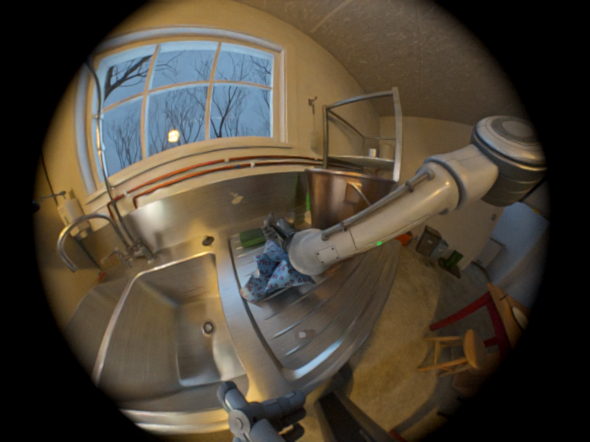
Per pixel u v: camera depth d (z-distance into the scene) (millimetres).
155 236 228
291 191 620
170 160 200
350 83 475
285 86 312
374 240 93
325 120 501
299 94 376
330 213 220
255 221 526
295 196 652
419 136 672
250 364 56
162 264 193
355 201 160
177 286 232
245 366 50
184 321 178
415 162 957
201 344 126
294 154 542
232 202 443
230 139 373
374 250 312
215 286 358
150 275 142
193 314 233
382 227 85
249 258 311
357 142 892
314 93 410
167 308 160
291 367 60
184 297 255
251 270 269
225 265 267
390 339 264
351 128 751
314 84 368
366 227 99
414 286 599
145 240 187
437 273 520
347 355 64
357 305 160
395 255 259
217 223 431
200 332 172
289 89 325
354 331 105
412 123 655
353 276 236
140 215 158
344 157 559
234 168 408
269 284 161
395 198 74
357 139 874
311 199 266
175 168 234
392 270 211
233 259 299
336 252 121
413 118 582
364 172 1241
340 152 780
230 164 389
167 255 239
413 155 940
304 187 667
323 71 316
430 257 809
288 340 110
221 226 448
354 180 156
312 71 295
